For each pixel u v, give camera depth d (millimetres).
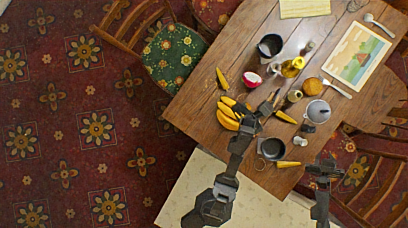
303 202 1924
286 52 1375
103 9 2214
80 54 2218
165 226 1502
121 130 2179
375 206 1263
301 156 1357
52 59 2233
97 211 2176
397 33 1340
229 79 1391
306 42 1369
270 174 1366
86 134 2198
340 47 1352
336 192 2054
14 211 2224
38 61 2241
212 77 1397
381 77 1614
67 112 2213
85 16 2223
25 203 2219
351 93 1348
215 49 1400
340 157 1619
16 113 2243
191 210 1485
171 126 2152
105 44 2206
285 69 1357
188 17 2164
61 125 2214
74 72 2218
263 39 1297
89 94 2204
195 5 1701
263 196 1470
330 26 1363
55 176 2207
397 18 1342
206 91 1398
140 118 2171
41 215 2207
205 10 1696
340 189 2052
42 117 2227
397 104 1604
